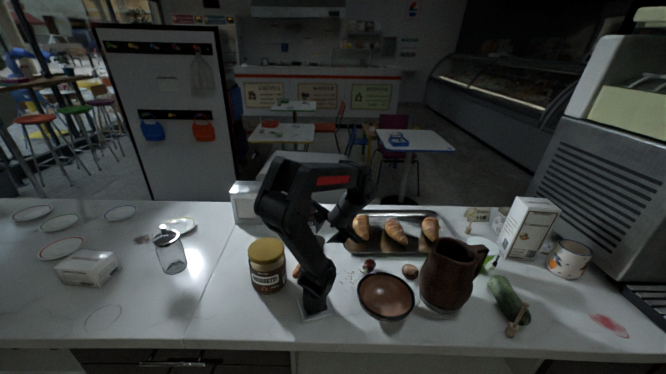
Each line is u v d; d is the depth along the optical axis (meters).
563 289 0.794
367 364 0.881
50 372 0.862
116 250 0.911
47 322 0.684
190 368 0.789
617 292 0.790
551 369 0.756
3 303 0.732
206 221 1.061
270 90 5.081
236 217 1.031
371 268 0.818
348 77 4.948
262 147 3.567
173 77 2.150
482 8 6.367
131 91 2.210
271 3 5.910
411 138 2.564
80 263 0.761
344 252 0.917
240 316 0.700
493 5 6.338
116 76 2.157
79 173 3.528
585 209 0.868
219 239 0.967
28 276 0.813
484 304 0.742
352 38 6.696
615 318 0.716
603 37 0.833
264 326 0.677
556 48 3.919
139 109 2.268
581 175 0.883
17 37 11.386
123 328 0.669
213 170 2.550
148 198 3.002
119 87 2.197
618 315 0.724
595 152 0.843
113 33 2.013
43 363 0.881
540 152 3.421
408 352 0.657
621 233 0.769
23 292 0.763
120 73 2.145
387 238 0.978
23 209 1.093
